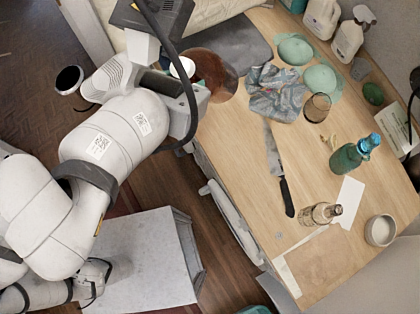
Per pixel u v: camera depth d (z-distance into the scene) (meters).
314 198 0.802
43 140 1.843
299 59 0.915
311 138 0.857
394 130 0.798
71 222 0.179
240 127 0.872
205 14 0.672
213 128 0.873
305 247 0.756
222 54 0.886
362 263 0.733
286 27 0.991
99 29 1.050
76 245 0.174
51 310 1.463
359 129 0.863
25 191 0.157
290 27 0.992
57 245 0.163
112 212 1.681
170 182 1.737
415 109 0.781
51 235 0.162
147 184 1.736
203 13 0.664
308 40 0.972
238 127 0.872
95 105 1.910
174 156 1.786
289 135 0.861
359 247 0.749
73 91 1.638
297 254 0.751
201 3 0.626
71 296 0.487
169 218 0.964
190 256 1.458
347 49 0.864
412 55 0.678
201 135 0.867
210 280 1.554
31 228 0.154
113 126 0.242
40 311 1.453
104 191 0.213
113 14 0.225
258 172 0.830
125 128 0.250
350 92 0.905
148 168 1.766
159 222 0.960
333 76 0.882
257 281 1.545
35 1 2.373
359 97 0.902
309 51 0.922
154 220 0.963
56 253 0.162
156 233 0.949
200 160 1.433
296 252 0.753
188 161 1.774
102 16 0.519
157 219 0.964
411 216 0.766
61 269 0.165
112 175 0.222
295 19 1.005
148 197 1.712
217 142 0.859
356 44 0.815
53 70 2.030
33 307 0.366
